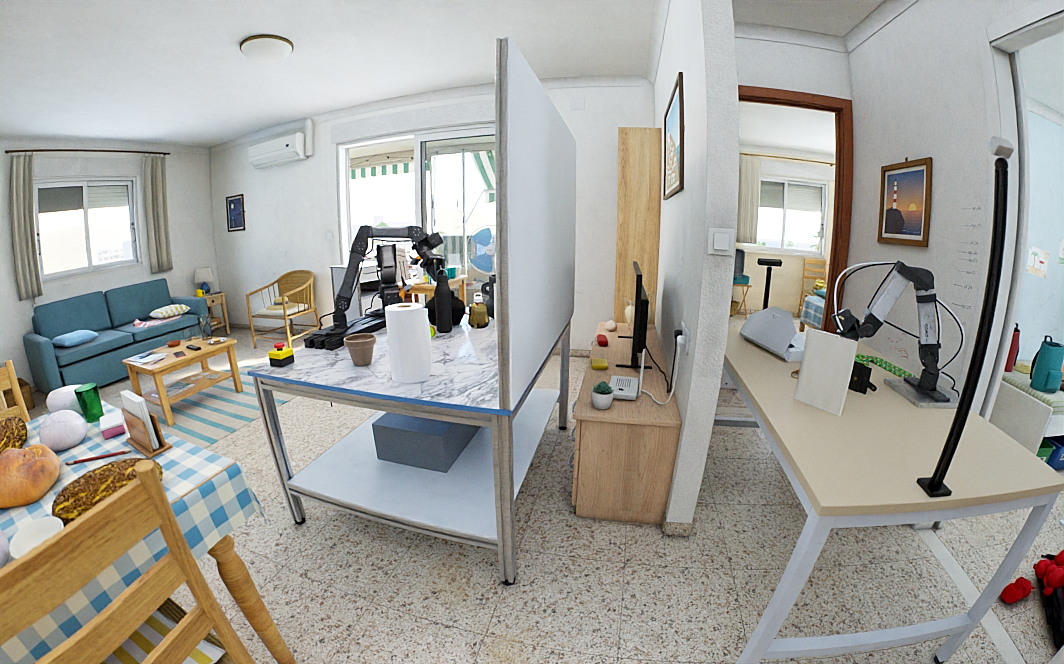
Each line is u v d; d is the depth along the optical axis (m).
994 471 0.534
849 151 1.860
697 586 1.157
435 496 1.350
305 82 2.649
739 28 1.813
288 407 2.486
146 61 1.581
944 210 1.154
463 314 1.896
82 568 0.230
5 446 0.434
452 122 3.340
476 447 1.691
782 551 1.252
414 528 1.232
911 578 0.950
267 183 3.971
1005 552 0.853
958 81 0.906
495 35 2.207
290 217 4.000
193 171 3.891
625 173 2.586
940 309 1.214
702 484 1.736
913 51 1.129
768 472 1.774
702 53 1.023
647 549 1.359
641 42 2.237
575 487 1.535
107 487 0.426
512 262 0.935
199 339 2.577
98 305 2.722
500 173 0.877
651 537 1.422
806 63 1.794
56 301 2.280
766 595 1.067
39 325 2.097
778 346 1.371
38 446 0.455
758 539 1.338
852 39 1.578
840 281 2.068
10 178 1.673
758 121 3.699
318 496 1.319
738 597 1.082
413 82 2.987
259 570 1.138
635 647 0.950
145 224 3.362
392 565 1.268
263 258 4.233
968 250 1.029
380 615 1.047
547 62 2.671
